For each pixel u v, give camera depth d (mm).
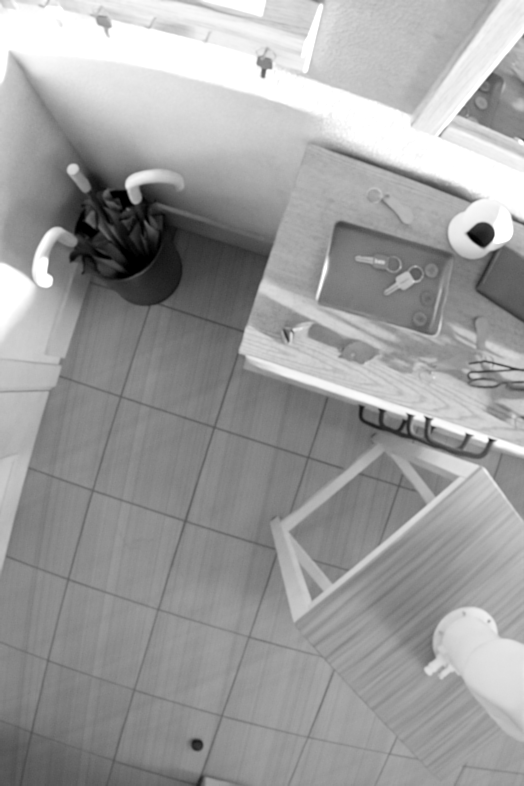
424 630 1070
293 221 952
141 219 1299
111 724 1895
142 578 1893
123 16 694
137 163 1380
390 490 1934
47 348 1691
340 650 1061
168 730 1906
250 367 1551
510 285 957
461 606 1073
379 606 1064
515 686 698
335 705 1938
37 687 1878
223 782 1898
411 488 1938
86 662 1887
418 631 1069
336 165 955
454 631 1035
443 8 533
